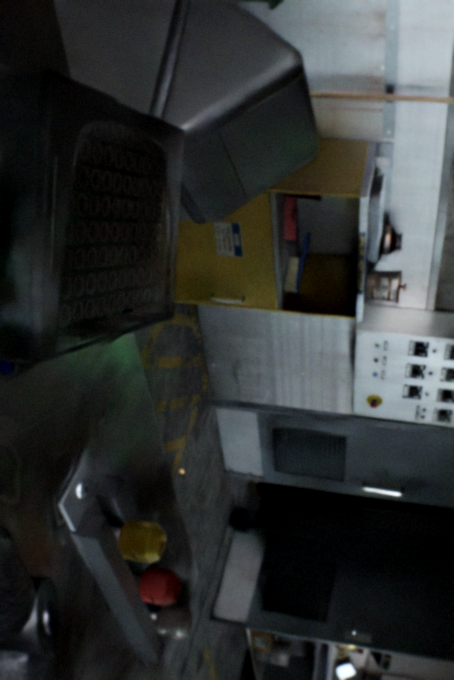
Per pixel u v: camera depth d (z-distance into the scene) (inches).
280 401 153.19
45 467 13.19
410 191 108.30
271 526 198.87
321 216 115.75
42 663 4.51
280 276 106.41
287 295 113.68
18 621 4.34
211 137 44.87
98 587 16.32
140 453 18.39
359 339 123.20
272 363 145.20
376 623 171.70
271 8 73.62
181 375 134.14
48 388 13.04
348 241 117.87
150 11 46.52
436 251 114.85
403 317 123.26
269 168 52.54
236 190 52.69
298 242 120.51
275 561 189.00
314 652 255.53
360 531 195.01
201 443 153.78
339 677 212.84
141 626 17.71
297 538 195.62
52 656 4.62
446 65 92.20
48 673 4.53
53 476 13.56
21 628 4.39
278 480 174.72
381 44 92.73
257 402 155.51
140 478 18.57
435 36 89.71
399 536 192.21
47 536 13.49
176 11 45.68
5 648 4.44
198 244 105.92
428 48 91.22
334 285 114.44
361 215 94.01
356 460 160.57
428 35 89.90
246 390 153.56
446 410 130.07
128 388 17.09
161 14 46.22
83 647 15.68
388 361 125.12
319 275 116.82
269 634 190.17
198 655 172.53
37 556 13.13
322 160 100.47
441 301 122.08
